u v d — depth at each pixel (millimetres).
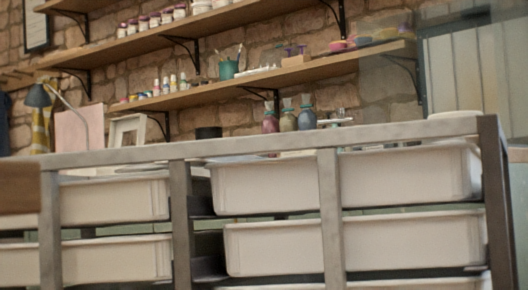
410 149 1415
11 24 5230
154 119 4115
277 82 3506
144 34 3913
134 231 3214
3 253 1624
